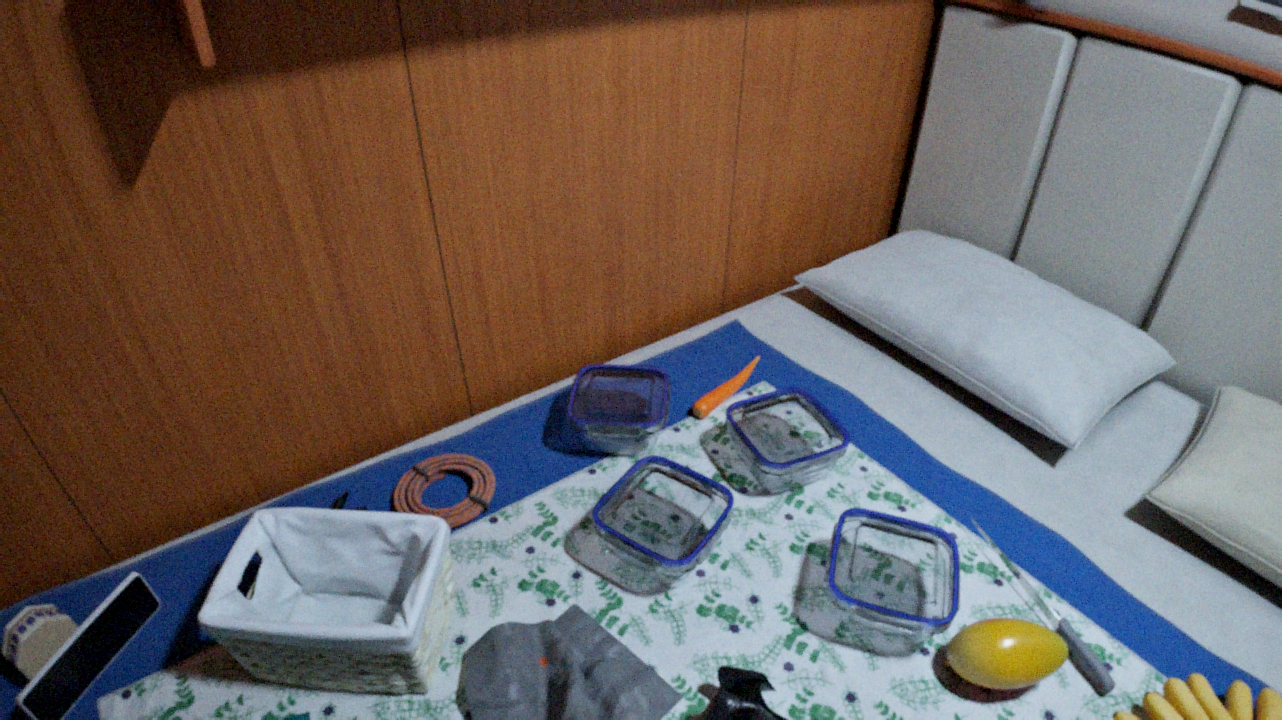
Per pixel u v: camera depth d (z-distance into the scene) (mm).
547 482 1003
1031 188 1369
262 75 749
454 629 805
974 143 1422
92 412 805
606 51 1006
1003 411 1117
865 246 1700
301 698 724
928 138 1508
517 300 1136
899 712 729
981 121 1390
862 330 1359
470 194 990
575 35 963
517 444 1067
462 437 1077
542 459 1042
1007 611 832
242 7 700
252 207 815
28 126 623
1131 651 780
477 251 1044
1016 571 853
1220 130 1041
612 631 809
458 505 937
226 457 954
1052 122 1284
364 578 779
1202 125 1054
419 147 910
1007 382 1082
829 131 1400
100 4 613
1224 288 1113
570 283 1187
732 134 1242
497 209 1029
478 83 914
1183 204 1127
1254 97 971
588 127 1053
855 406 1156
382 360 1038
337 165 855
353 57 801
